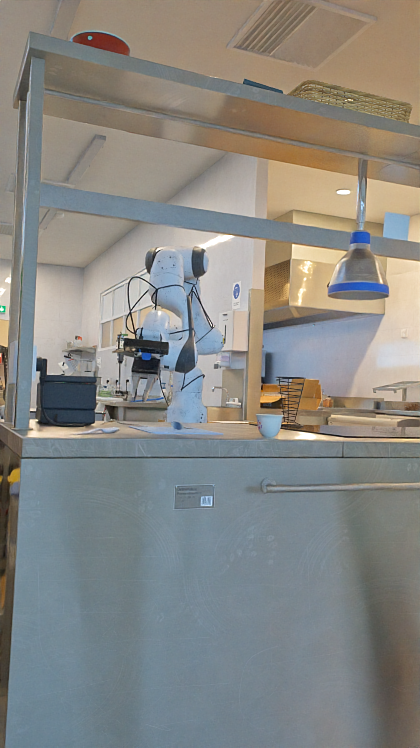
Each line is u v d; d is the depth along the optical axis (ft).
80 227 26.947
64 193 6.098
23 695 4.023
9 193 22.670
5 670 4.157
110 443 4.248
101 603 4.212
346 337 26.837
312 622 4.805
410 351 23.163
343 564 4.915
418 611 5.171
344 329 26.998
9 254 33.059
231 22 11.813
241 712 4.577
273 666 4.677
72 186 21.338
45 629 4.077
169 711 4.377
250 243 16.365
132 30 12.201
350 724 4.914
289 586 4.737
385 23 11.690
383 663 5.036
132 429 5.268
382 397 24.484
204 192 19.477
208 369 18.519
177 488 4.416
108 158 18.847
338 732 4.873
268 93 5.398
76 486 4.161
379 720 5.013
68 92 5.342
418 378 22.712
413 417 22.029
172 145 17.662
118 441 4.269
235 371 16.726
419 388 22.641
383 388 22.256
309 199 21.950
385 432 6.107
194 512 4.465
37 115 4.797
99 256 32.299
